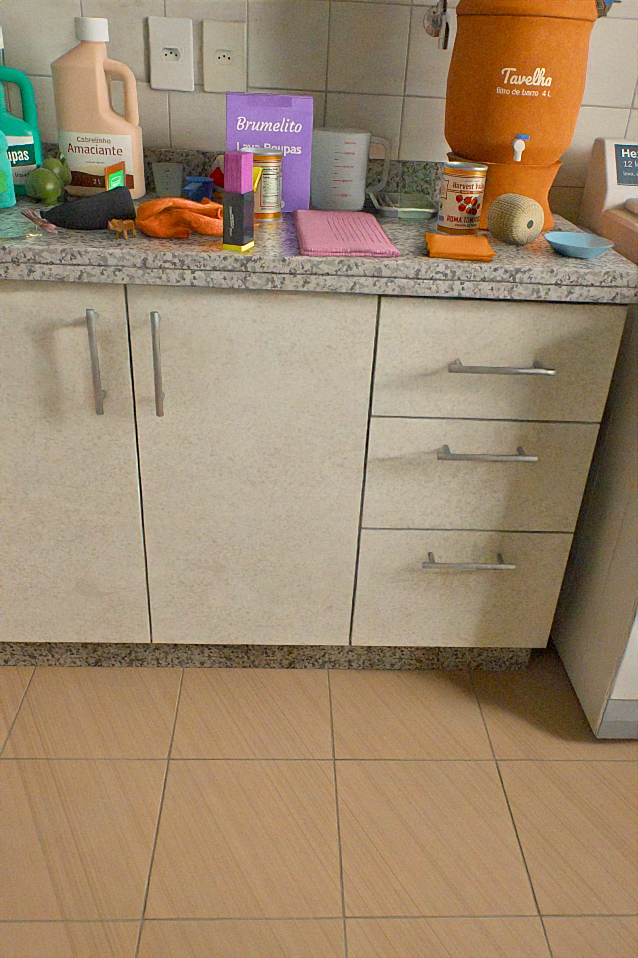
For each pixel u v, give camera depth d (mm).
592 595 1518
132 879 1238
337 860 1285
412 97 1559
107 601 1478
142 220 1216
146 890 1225
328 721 1547
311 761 1459
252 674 1650
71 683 1600
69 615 1490
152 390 1276
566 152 1619
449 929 1194
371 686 1637
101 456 1330
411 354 1265
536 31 1239
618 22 1509
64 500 1368
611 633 1432
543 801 1407
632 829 1366
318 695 1607
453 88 1343
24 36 1479
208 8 1470
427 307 1228
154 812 1346
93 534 1405
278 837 1316
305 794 1394
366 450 1367
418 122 1580
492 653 1672
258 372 1269
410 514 1412
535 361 1277
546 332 1256
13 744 1457
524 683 1669
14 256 1139
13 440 1309
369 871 1271
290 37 1498
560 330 1255
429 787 1421
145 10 1467
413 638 1553
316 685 1632
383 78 1539
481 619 1537
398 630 1542
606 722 1477
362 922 1197
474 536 1441
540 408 1321
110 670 1638
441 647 1658
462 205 1312
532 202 1262
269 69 1523
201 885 1235
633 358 1369
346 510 1403
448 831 1343
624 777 1464
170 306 1210
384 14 1486
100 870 1248
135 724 1514
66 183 1428
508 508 1415
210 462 1344
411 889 1247
